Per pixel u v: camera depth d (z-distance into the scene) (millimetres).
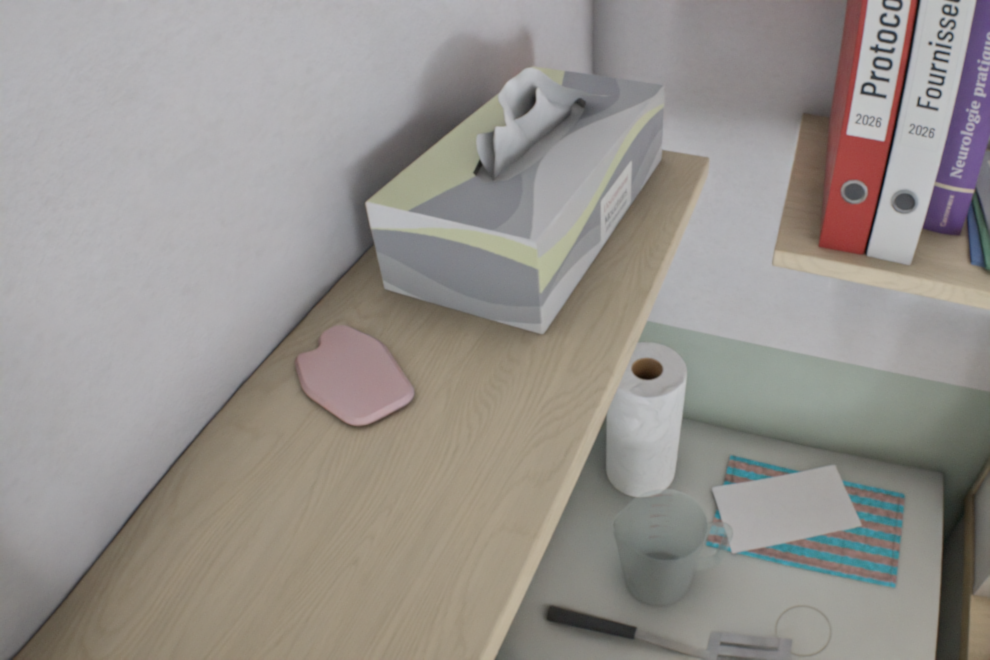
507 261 390
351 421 354
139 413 305
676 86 861
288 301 412
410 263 423
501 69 633
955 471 1062
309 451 343
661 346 1010
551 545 1003
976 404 972
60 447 257
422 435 353
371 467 336
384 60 458
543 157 447
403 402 365
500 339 411
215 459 335
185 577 277
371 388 371
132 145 277
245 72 338
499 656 860
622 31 842
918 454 1069
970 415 988
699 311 1054
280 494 320
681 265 1017
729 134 874
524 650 867
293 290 415
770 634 874
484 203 405
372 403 362
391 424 359
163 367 319
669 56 841
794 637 867
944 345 936
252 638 257
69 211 249
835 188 562
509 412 366
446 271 414
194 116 311
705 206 947
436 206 403
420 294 436
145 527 297
